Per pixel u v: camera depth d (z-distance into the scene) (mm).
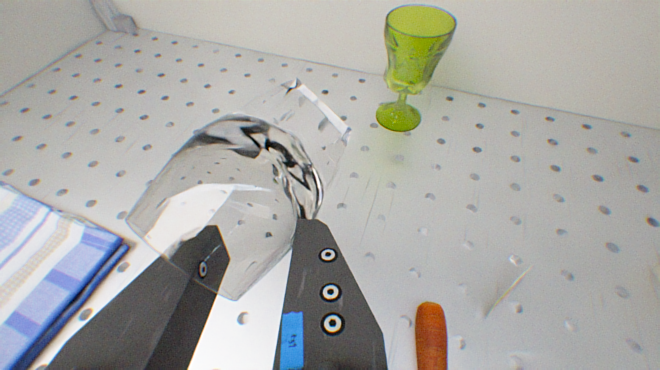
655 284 301
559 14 367
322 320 95
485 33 412
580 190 371
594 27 365
